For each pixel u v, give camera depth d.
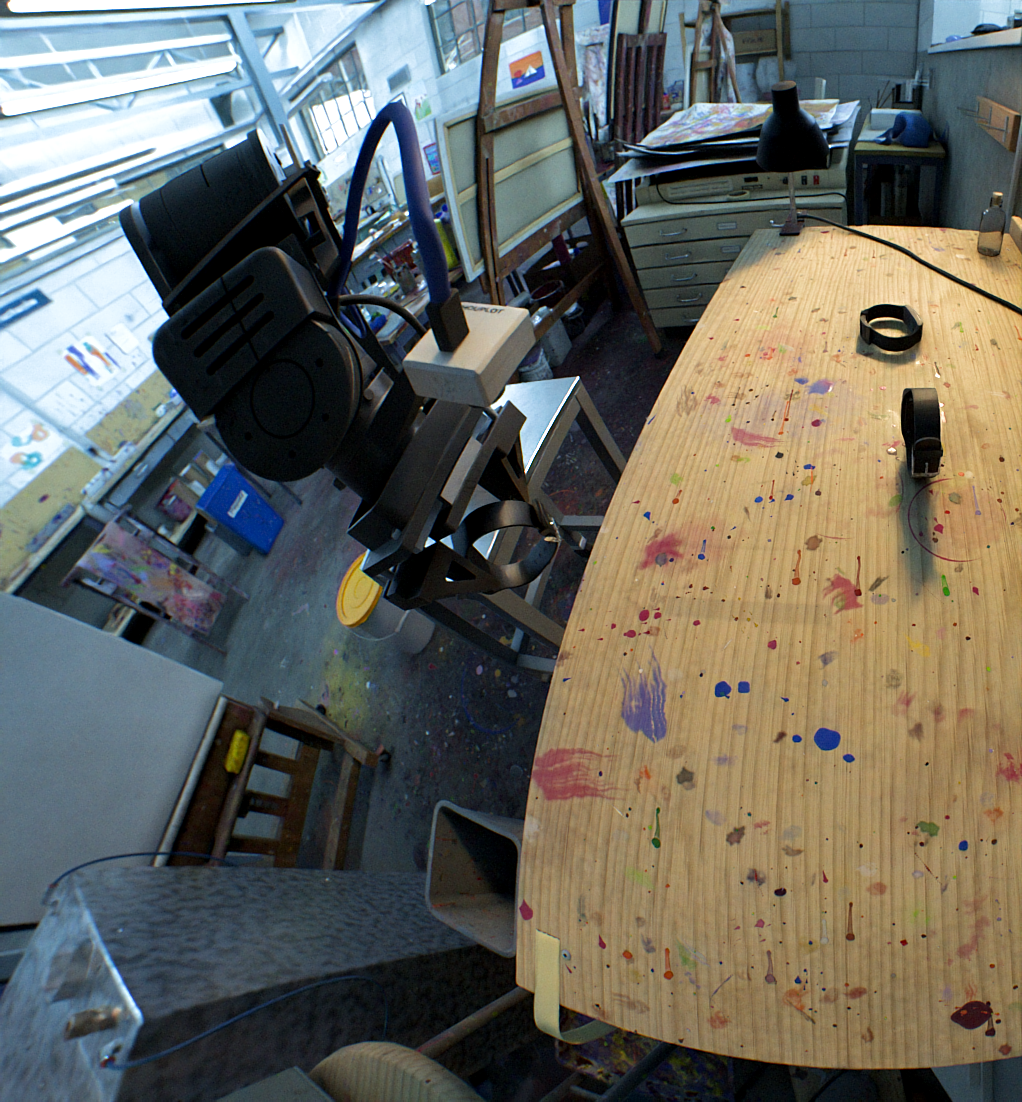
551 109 1.096
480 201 0.952
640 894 0.159
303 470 0.066
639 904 0.154
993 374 0.461
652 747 0.220
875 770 0.225
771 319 0.517
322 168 2.188
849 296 0.556
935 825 0.204
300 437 0.064
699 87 2.302
